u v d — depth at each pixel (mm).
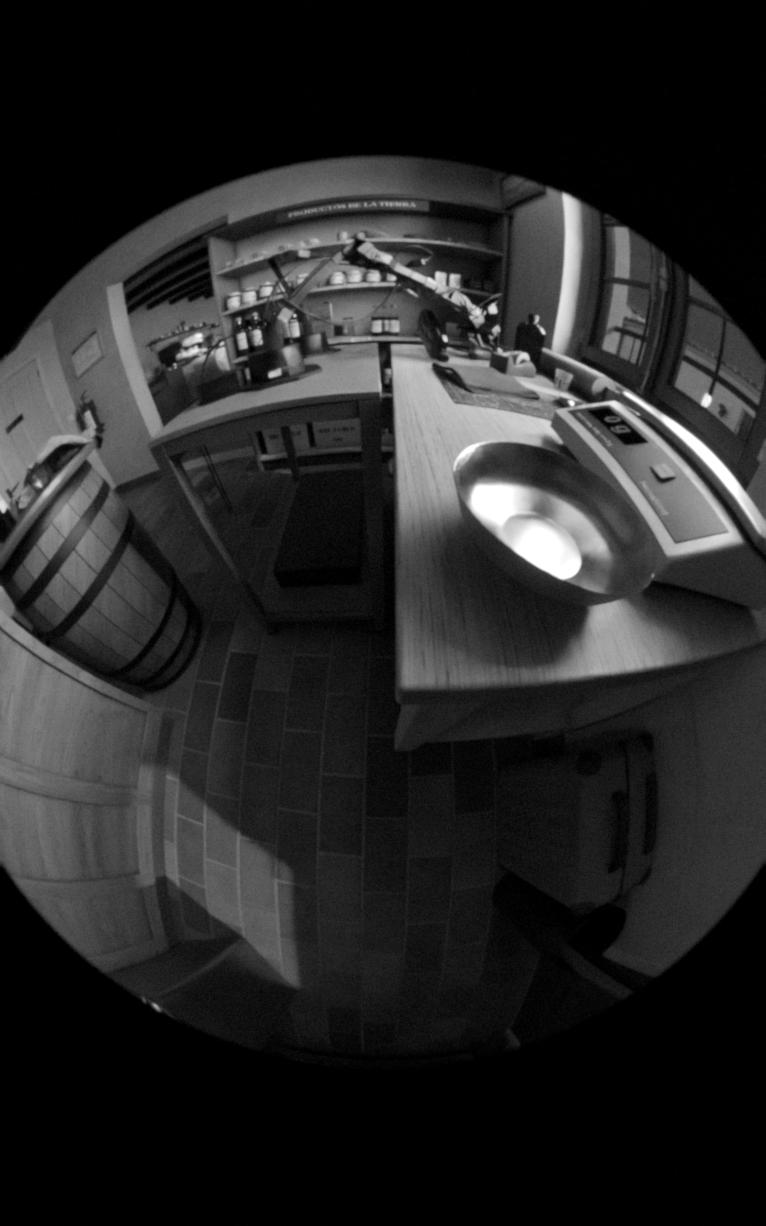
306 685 997
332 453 1672
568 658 134
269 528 1430
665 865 188
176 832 663
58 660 382
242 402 393
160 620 786
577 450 228
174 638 881
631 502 160
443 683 130
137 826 517
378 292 891
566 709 672
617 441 186
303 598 1011
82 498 411
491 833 708
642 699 395
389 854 690
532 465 181
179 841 642
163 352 2183
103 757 489
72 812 281
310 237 473
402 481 212
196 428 374
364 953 457
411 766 849
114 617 591
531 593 156
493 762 842
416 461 229
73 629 473
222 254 379
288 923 518
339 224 401
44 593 356
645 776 330
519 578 129
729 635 130
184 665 984
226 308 732
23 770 165
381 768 847
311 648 1072
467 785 805
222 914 494
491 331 483
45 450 232
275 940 462
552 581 110
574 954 160
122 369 912
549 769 493
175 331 2142
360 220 381
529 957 359
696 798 206
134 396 1175
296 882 621
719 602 151
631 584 123
